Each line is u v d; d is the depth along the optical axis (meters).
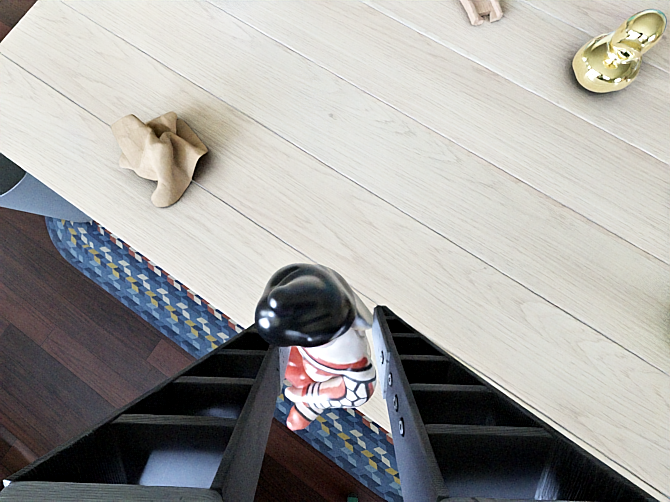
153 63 0.503
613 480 0.053
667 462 0.384
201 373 0.084
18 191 0.768
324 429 0.916
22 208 0.838
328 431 0.916
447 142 0.460
